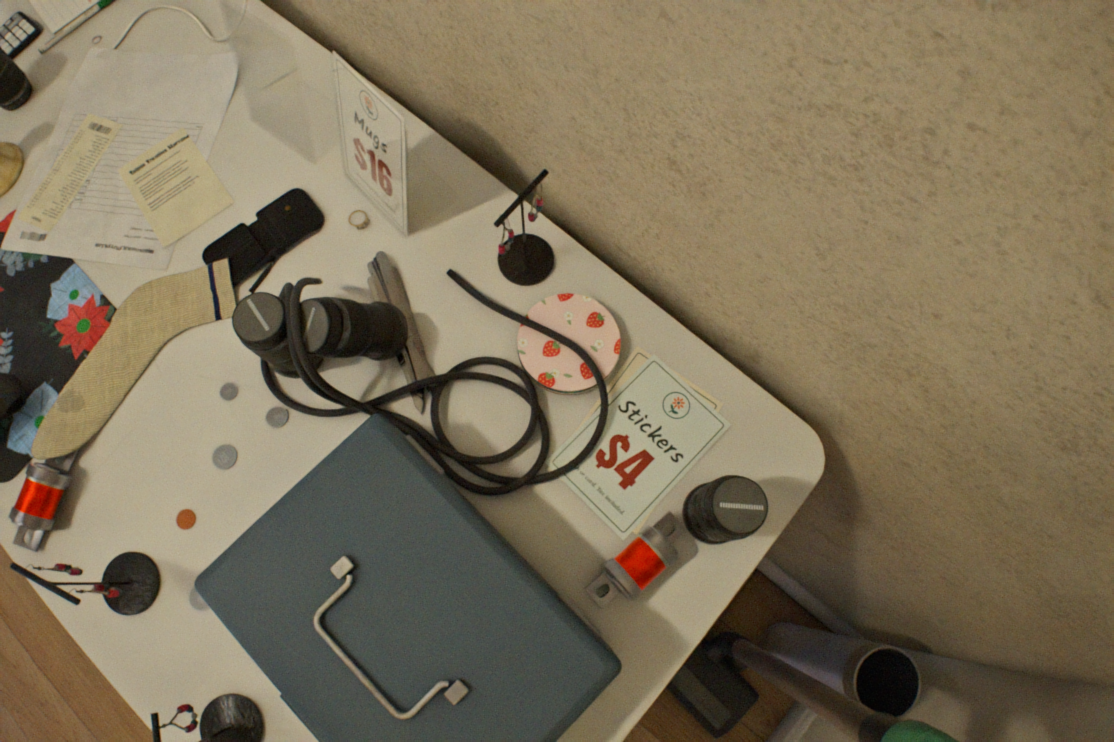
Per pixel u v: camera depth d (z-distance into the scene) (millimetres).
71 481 568
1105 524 435
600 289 644
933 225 354
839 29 300
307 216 645
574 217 667
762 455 604
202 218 646
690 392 616
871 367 506
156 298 618
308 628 459
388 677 452
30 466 532
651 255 616
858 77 314
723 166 444
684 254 572
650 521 583
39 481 531
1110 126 240
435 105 686
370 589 469
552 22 446
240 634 455
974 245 343
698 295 613
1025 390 399
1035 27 233
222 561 469
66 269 623
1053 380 374
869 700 940
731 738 1205
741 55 356
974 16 249
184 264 632
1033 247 316
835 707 651
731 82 378
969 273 361
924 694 913
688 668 1190
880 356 487
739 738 1206
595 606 561
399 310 597
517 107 573
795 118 366
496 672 457
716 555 577
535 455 595
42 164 658
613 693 542
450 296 634
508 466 591
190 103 685
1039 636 652
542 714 450
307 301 522
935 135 309
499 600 471
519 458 594
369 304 573
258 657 452
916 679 859
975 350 406
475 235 654
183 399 594
